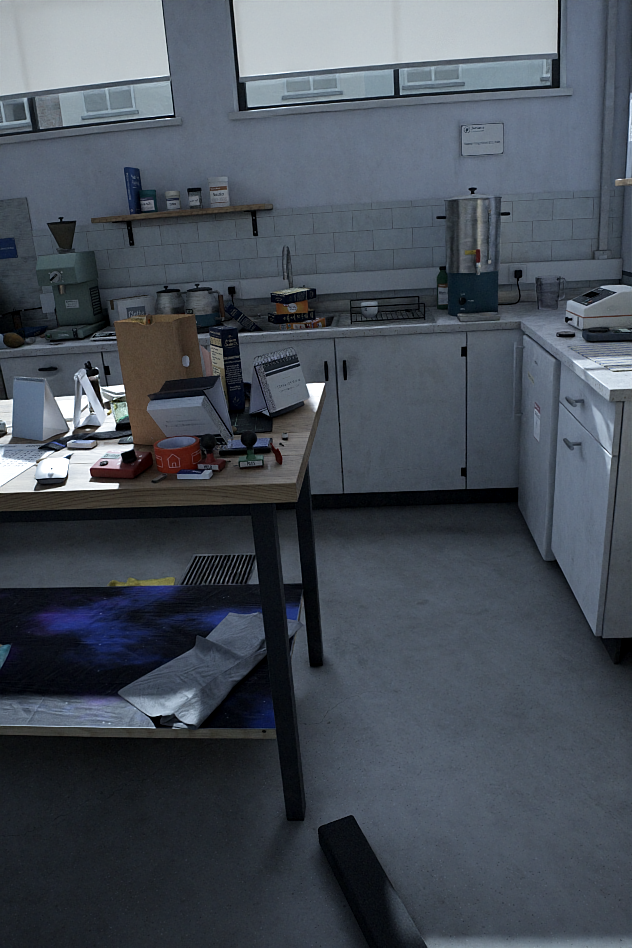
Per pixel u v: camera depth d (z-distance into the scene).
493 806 1.679
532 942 1.344
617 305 2.615
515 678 2.138
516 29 3.191
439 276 3.419
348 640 2.396
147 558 3.089
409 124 3.309
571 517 2.377
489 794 1.716
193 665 1.825
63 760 1.923
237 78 3.395
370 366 3.146
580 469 2.245
